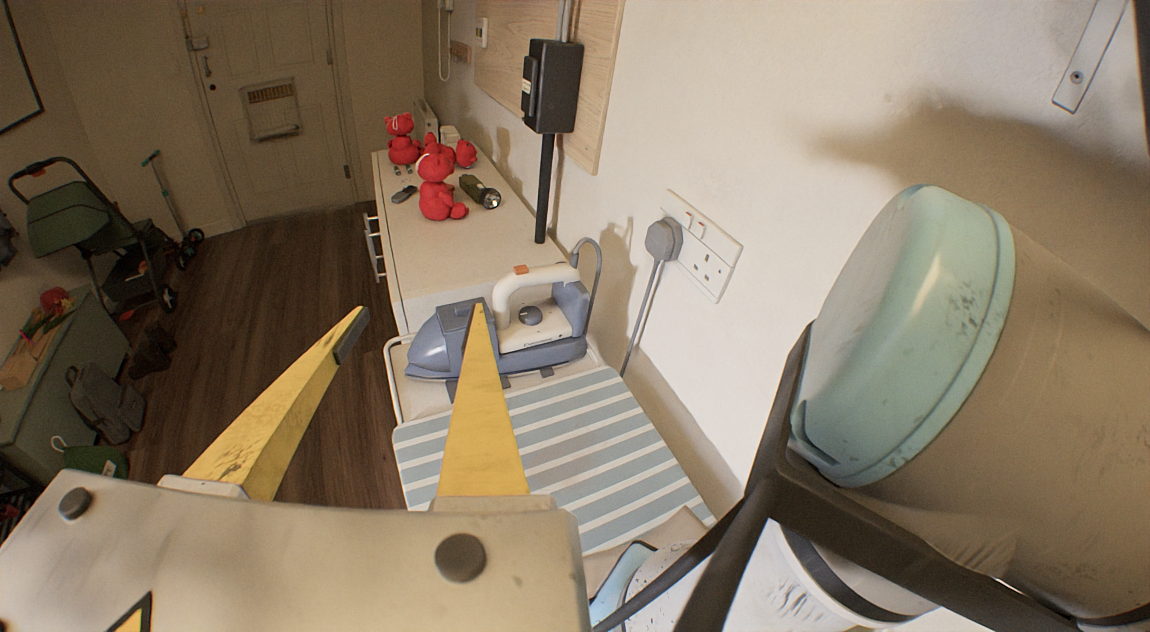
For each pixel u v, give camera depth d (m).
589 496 0.454
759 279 0.408
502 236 0.853
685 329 0.549
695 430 0.577
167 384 1.339
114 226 1.277
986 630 0.201
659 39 0.431
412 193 0.961
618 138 0.576
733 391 0.485
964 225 0.051
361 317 0.139
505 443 0.087
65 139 1.119
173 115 1.576
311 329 1.707
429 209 0.840
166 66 1.376
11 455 0.611
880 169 0.255
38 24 0.732
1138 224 0.100
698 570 0.145
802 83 0.292
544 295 0.823
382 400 1.495
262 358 1.542
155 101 1.460
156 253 1.621
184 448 1.164
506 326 0.558
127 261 1.599
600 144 0.619
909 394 0.053
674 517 0.443
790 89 0.305
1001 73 0.149
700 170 0.444
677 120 0.453
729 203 0.419
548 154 0.704
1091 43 0.089
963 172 0.197
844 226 0.301
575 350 0.594
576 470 0.477
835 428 0.065
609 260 0.696
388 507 1.198
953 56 0.173
